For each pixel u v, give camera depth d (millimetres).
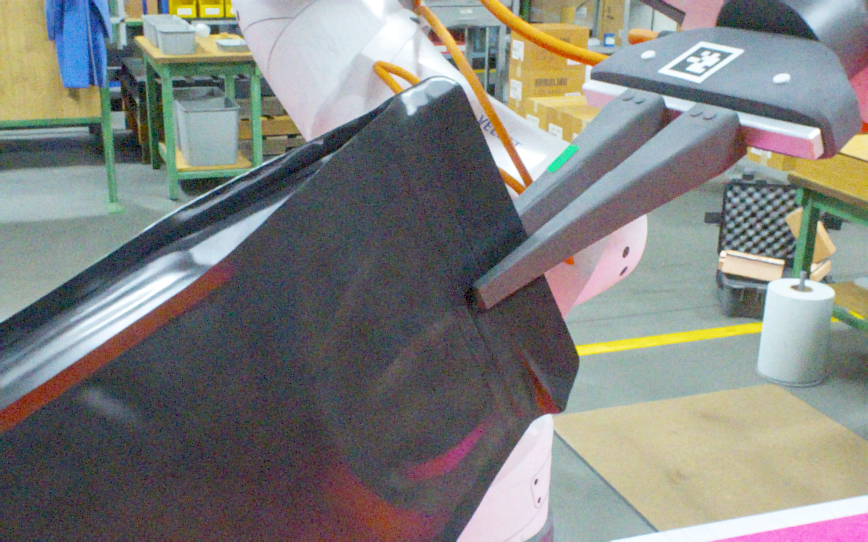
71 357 291
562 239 374
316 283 317
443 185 363
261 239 301
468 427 368
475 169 368
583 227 376
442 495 357
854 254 4934
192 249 335
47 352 299
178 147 5949
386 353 337
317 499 318
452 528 360
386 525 336
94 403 280
